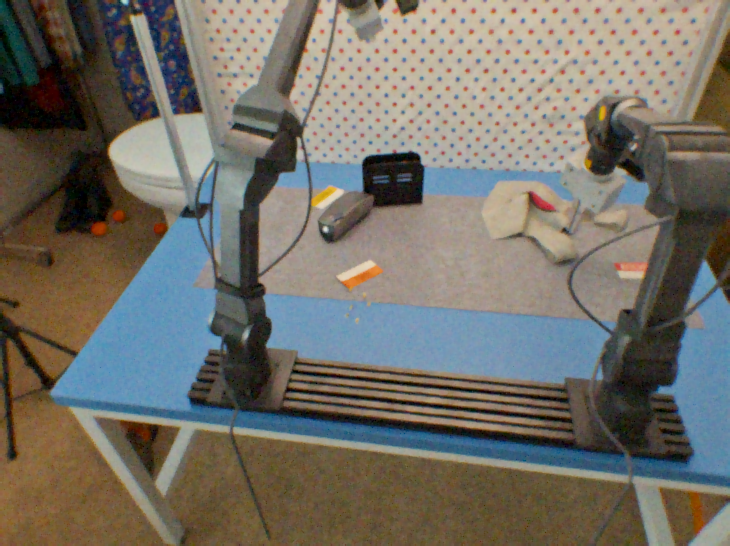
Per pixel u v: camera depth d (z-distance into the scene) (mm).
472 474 1519
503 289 1088
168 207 1834
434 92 1342
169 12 1949
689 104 1232
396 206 1340
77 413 985
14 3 1985
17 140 2626
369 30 863
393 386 878
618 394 744
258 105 695
